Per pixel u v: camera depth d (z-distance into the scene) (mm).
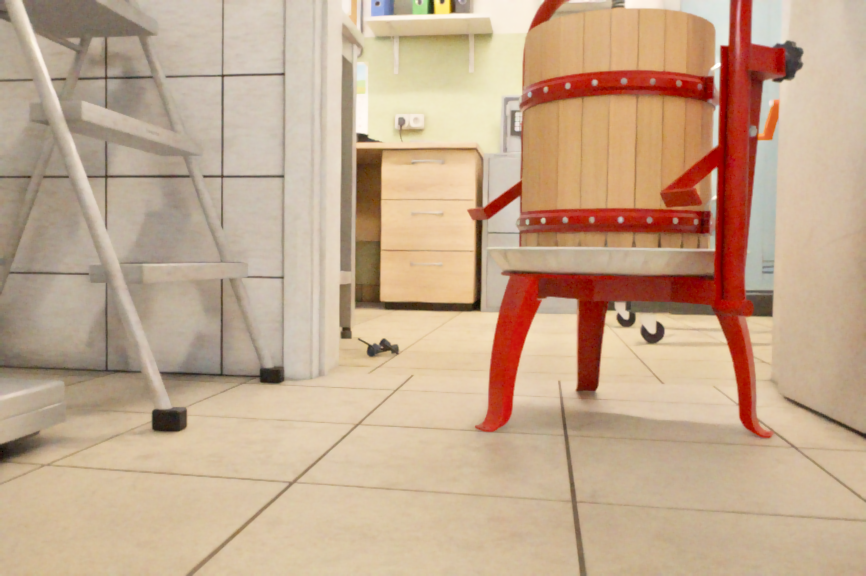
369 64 4142
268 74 1544
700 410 1286
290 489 822
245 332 1570
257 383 1495
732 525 729
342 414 1214
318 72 1550
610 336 2494
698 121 1100
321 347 1593
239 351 1573
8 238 1637
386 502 784
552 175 1123
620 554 654
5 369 1623
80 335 1622
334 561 631
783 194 1556
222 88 1559
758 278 3420
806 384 1292
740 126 991
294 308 1538
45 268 1628
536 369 1734
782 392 1396
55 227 1621
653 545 675
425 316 3218
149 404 1271
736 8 988
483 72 4058
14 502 766
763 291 2676
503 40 4037
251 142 1553
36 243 1628
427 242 3499
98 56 1593
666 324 2985
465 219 3471
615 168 1073
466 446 1021
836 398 1180
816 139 1268
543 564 630
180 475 869
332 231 1676
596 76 1072
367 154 3713
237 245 1565
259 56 1544
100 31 1475
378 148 3500
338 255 1729
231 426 1118
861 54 1118
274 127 1545
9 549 645
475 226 3550
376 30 4021
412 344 2204
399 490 825
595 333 1423
